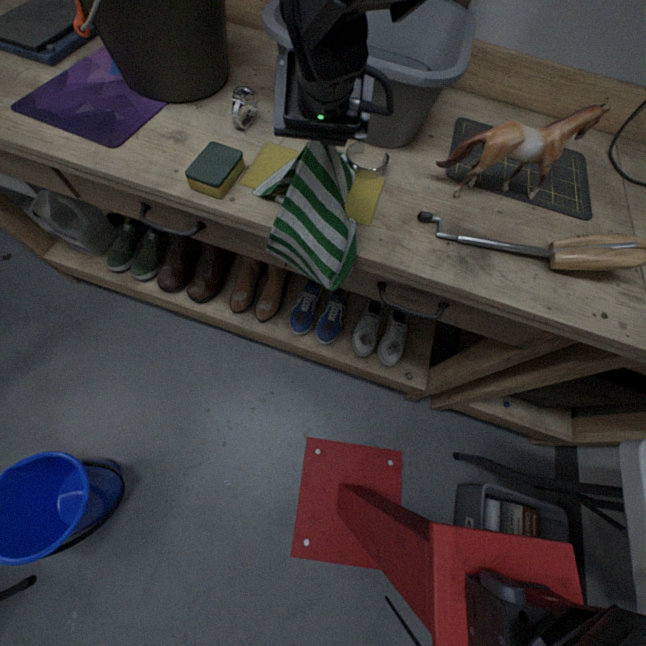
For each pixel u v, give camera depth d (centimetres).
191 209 51.7
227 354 130.0
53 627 89.5
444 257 49.4
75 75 59.7
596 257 45.3
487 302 47.8
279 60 30.4
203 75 56.6
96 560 96.9
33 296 132.7
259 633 93.3
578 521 107.5
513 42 63.6
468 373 83.7
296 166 44.1
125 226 115.2
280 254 54.9
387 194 54.4
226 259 119.4
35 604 91.2
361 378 131.3
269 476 111.8
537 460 123.7
